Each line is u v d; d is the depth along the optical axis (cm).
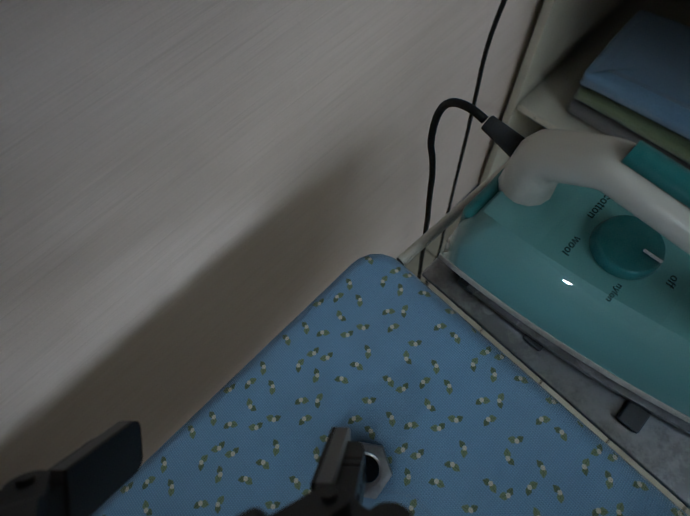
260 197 51.3
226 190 45.8
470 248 29.3
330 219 70.0
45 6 23.8
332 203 66.7
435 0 51.3
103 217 36.2
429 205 43.3
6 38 23.5
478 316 33.2
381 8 45.0
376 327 32.3
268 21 35.5
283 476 28.6
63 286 37.9
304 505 11.7
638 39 82.3
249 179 47.5
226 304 62.7
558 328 28.3
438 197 109.5
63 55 26.1
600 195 27.6
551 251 26.3
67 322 41.2
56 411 49.2
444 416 29.4
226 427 30.2
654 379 25.8
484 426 28.9
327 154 56.1
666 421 28.5
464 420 29.2
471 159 108.9
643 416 28.9
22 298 35.5
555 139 23.4
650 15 84.9
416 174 86.2
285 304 79.9
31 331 38.6
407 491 27.7
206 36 32.3
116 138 32.3
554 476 27.4
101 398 54.4
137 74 30.3
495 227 27.5
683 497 27.3
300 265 73.2
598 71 80.2
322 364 31.5
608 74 79.9
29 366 41.3
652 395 27.3
